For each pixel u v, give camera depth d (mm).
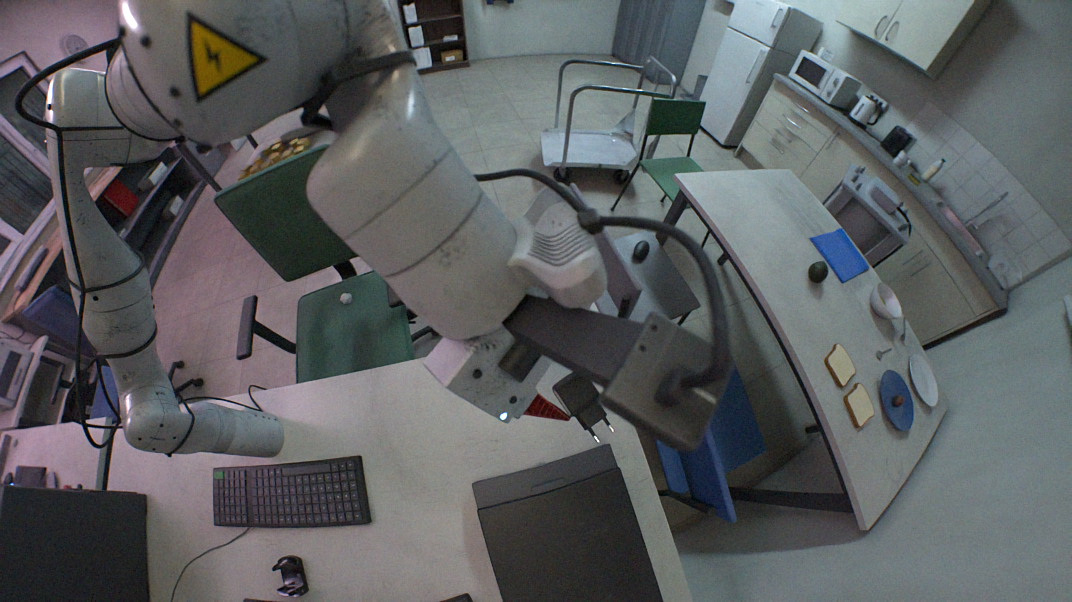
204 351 1279
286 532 382
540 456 498
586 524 395
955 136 709
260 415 455
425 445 502
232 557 328
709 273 75
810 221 855
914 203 927
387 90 96
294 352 912
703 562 643
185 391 1134
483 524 395
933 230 844
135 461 374
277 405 516
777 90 1630
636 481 469
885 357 562
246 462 441
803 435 1093
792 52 1489
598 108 2648
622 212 1844
